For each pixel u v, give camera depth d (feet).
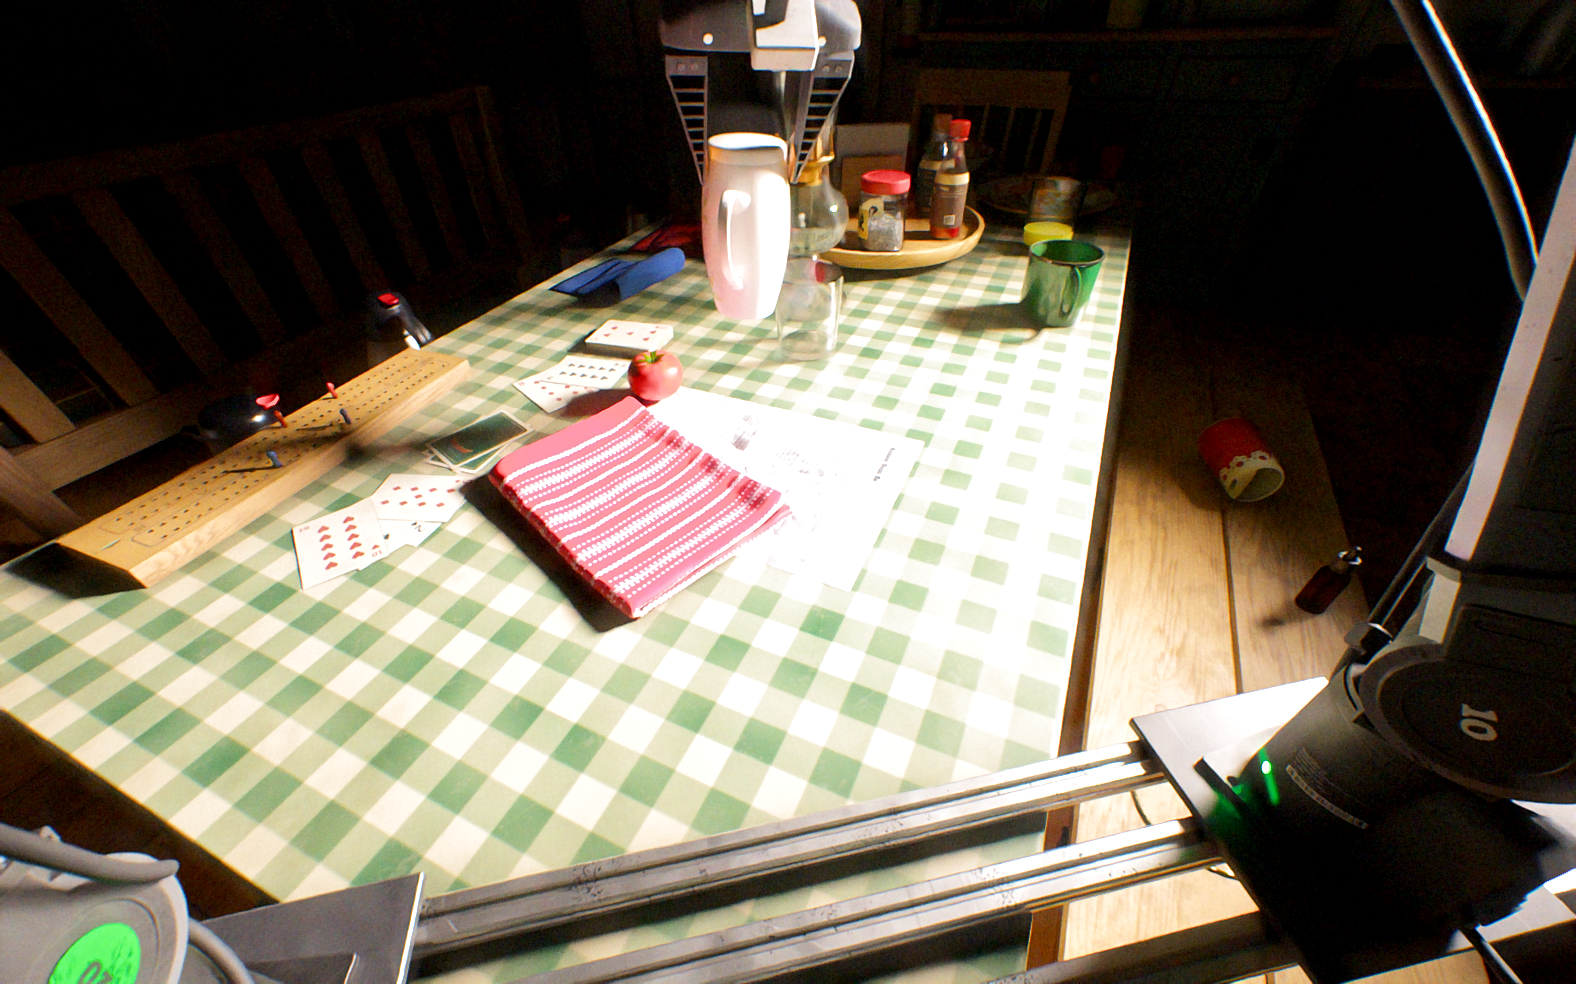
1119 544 3.014
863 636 1.432
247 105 10.659
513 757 1.231
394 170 6.821
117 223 4.850
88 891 0.568
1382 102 6.611
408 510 1.799
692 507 1.729
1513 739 0.695
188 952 0.721
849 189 3.398
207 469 1.869
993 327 2.587
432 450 2.022
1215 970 0.891
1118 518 3.151
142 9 10.363
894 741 1.237
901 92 9.437
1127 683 2.441
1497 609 0.659
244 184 5.622
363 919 0.948
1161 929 1.825
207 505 1.741
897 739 1.240
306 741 1.267
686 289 2.970
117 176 4.763
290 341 6.082
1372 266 7.414
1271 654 2.522
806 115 1.506
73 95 8.135
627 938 0.995
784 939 0.941
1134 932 1.820
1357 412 6.412
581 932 1.002
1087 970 0.893
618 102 11.411
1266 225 8.224
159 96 8.815
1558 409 0.602
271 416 2.777
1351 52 7.360
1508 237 0.642
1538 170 6.476
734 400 2.207
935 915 0.949
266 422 2.754
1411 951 0.890
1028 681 1.330
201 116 9.242
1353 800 0.891
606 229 11.459
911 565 1.593
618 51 10.851
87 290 5.052
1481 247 6.966
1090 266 2.407
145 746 1.270
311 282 6.134
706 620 1.478
